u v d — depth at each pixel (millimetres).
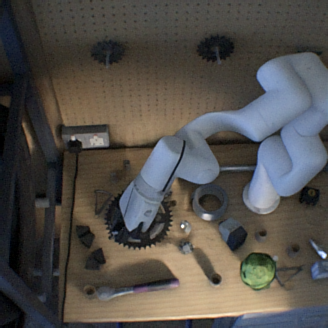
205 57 1277
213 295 1455
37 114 1432
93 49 1241
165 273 1491
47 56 1266
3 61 1294
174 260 1511
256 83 1411
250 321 1620
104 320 1432
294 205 1599
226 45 1240
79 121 1542
